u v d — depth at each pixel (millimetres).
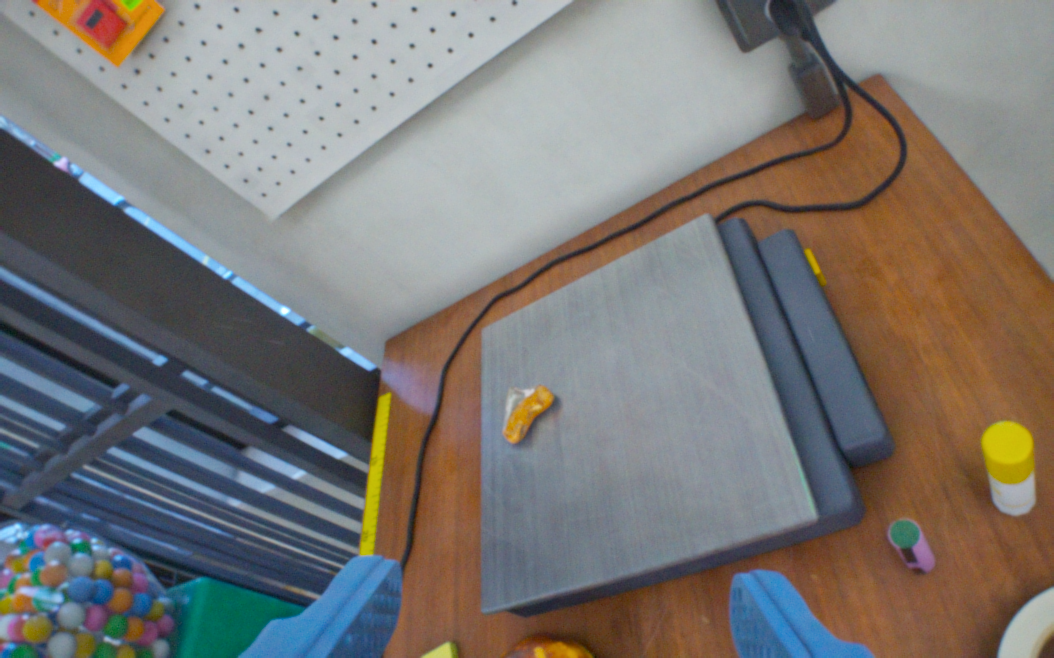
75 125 649
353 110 631
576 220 790
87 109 636
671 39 618
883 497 428
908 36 619
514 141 700
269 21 557
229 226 768
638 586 482
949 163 535
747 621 125
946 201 518
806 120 669
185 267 704
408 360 872
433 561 646
